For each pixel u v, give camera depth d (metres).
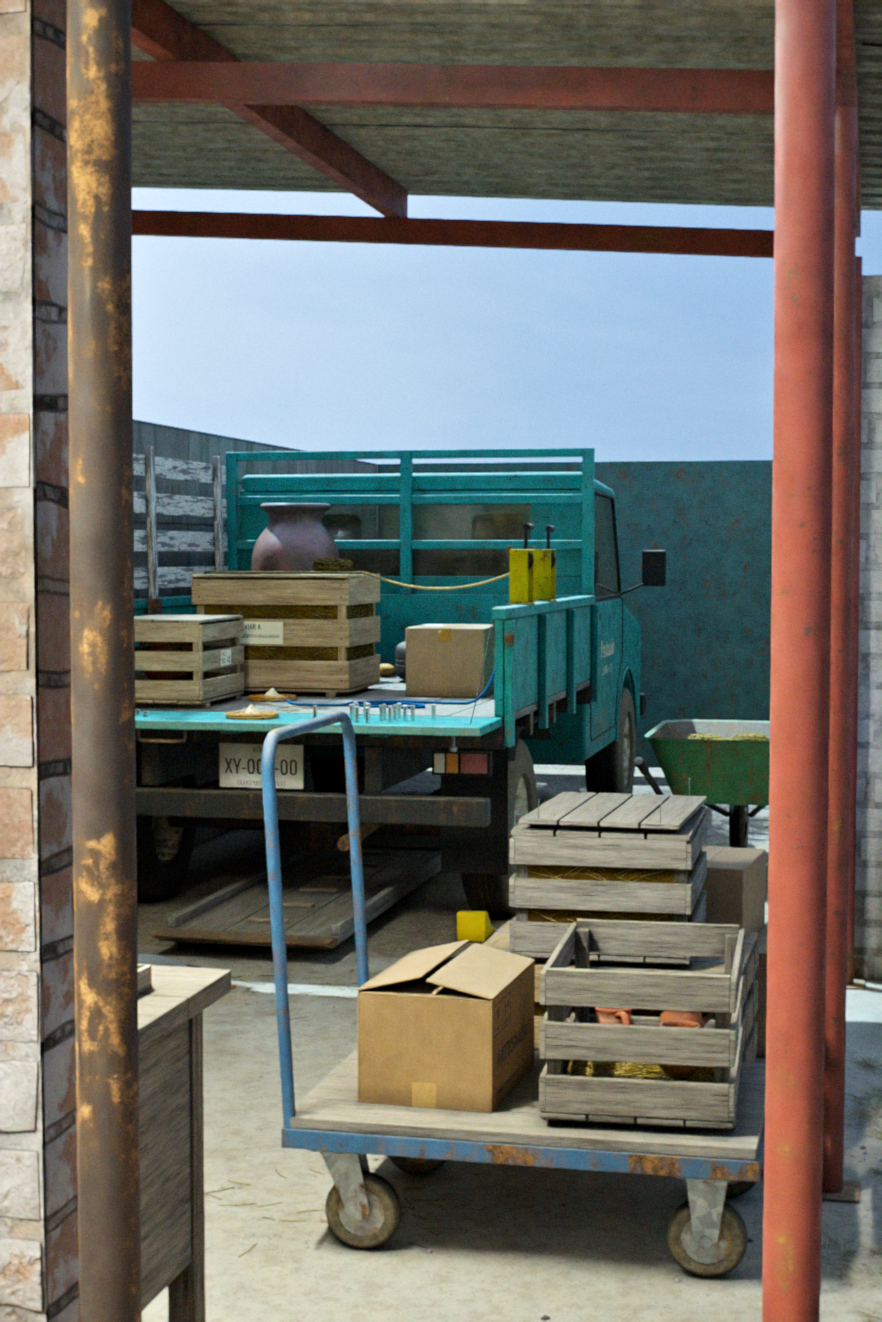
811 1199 1.945
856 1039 5.228
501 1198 3.935
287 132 4.886
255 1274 3.513
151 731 6.574
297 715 6.359
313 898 6.902
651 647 11.454
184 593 8.516
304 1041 5.212
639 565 11.444
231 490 8.610
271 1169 4.120
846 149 3.824
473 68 3.989
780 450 1.913
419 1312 3.336
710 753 7.509
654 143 5.158
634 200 6.045
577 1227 3.763
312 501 8.532
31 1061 1.912
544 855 4.182
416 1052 3.655
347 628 7.128
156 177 6.217
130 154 1.774
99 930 1.785
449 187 6.043
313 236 6.127
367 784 6.388
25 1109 1.912
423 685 7.167
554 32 4.065
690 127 4.943
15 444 1.875
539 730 7.344
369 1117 3.595
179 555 8.448
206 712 6.477
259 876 7.221
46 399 1.904
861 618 5.900
